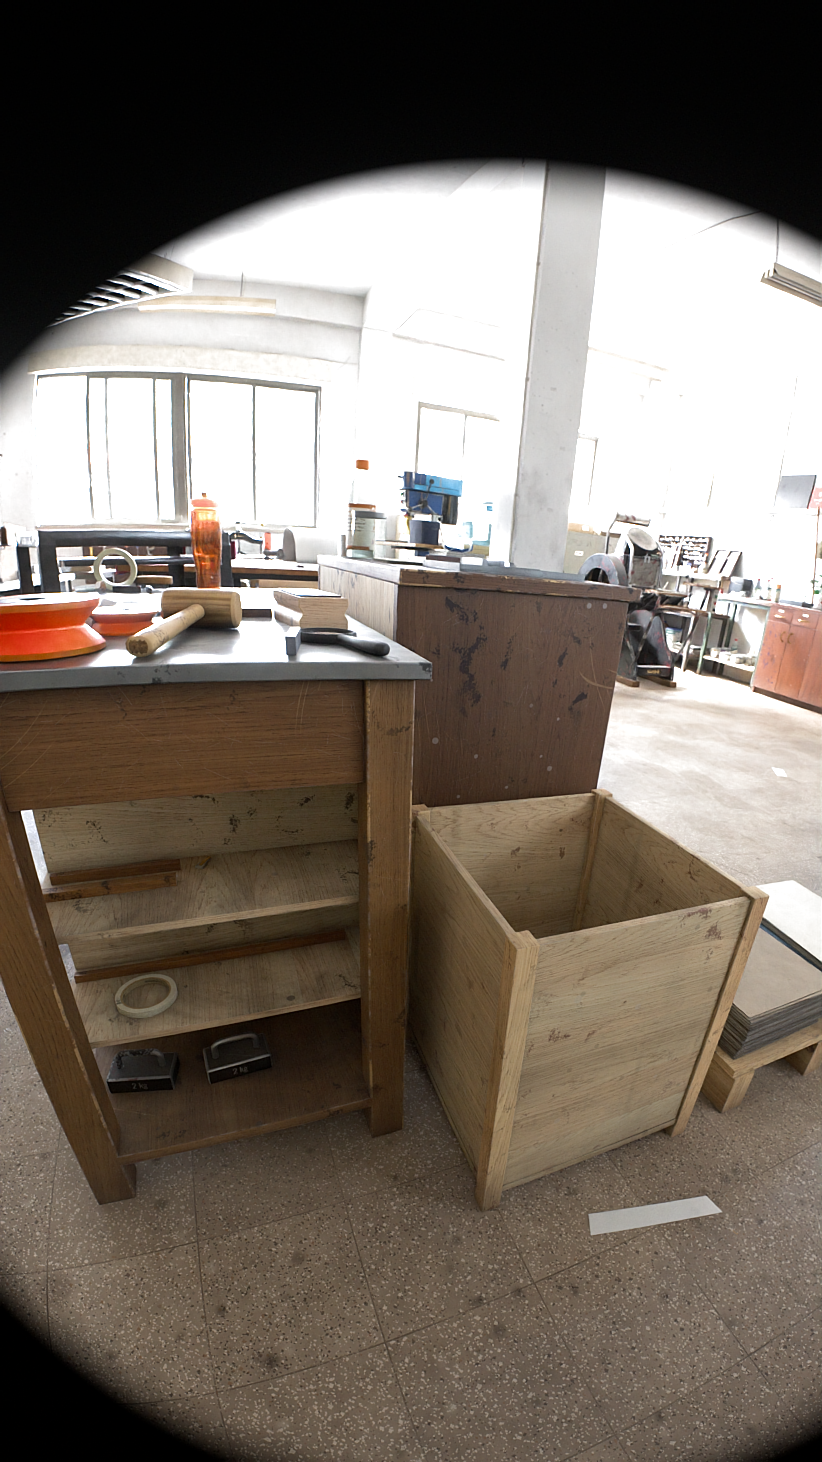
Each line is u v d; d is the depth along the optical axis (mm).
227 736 706
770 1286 899
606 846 1301
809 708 5585
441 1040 1114
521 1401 732
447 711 1146
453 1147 1115
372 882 864
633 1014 926
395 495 6782
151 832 949
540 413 3032
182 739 685
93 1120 836
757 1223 1006
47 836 879
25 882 667
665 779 3243
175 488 5895
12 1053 1168
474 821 1188
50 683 570
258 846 1040
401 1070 1062
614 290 4996
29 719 603
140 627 784
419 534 3200
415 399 6385
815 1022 1330
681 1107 1133
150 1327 752
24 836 681
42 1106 1066
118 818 917
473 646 1110
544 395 2996
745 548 6523
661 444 7269
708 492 6834
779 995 1225
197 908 862
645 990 911
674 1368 780
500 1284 887
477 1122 978
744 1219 1013
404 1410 708
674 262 4246
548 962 790
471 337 6199
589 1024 889
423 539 3205
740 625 6757
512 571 1130
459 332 6126
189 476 5874
